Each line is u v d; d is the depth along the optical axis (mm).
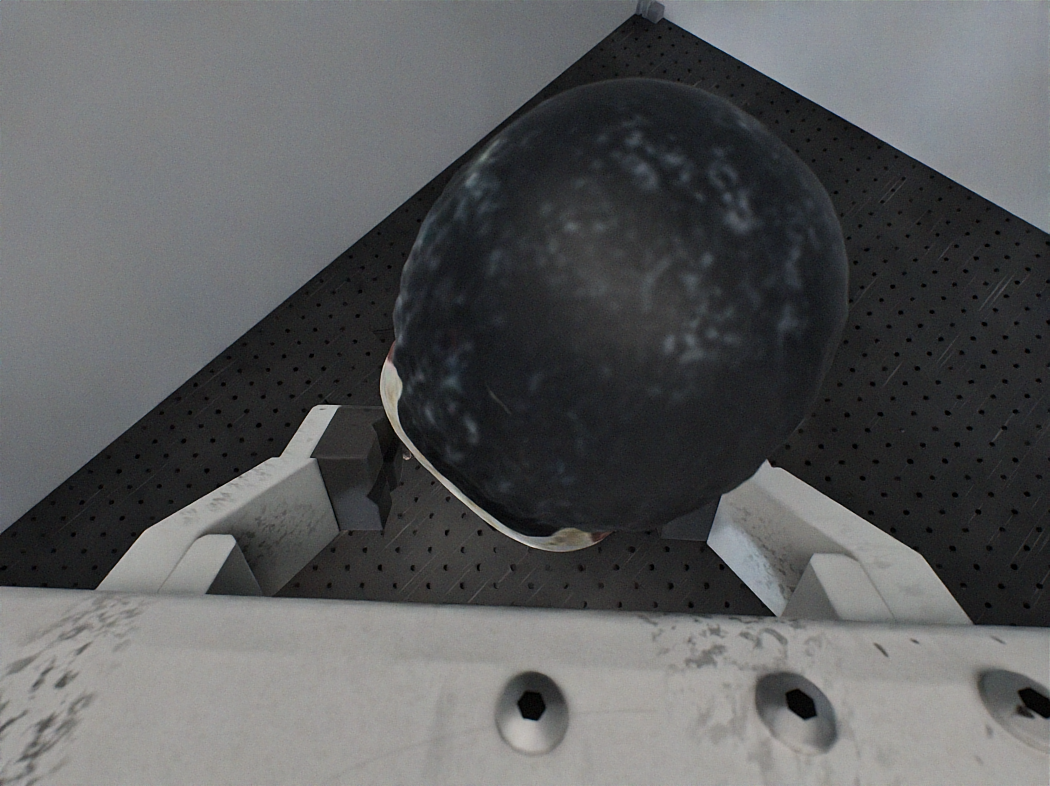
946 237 615
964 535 503
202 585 60
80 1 326
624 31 766
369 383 597
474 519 538
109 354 512
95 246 433
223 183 478
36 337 448
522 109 725
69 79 347
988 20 517
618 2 729
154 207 447
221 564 62
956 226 619
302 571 531
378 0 468
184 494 566
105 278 457
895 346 573
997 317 577
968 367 560
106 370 522
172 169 436
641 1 756
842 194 644
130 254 459
